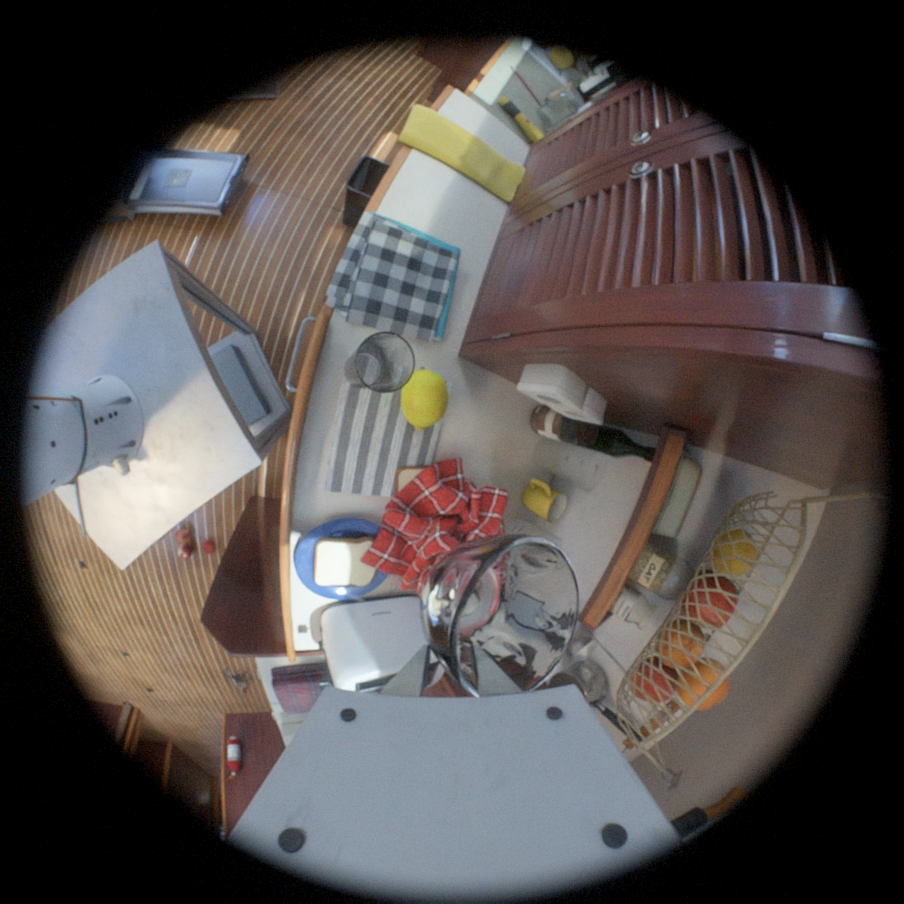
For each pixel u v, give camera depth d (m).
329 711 0.061
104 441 0.150
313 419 0.339
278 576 0.645
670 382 0.201
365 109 0.512
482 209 0.337
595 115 0.158
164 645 0.818
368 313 0.319
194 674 0.963
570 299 0.231
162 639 0.809
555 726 0.057
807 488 0.191
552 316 0.252
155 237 0.374
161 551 0.781
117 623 0.606
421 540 0.484
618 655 0.431
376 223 0.261
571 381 0.310
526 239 0.307
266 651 0.403
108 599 0.573
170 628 0.843
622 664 0.416
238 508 0.996
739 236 0.115
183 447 0.276
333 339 0.315
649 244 0.154
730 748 0.097
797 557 0.098
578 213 0.221
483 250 0.373
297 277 0.819
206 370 0.267
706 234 0.104
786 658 0.113
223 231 0.548
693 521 0.373
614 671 0.425
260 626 0.456
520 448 0.582
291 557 0.380
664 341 0.149
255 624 0.453
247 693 1.242
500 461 0.561
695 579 0.206
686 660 0.184
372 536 0.439
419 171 0.258
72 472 0.101
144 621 0.730
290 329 0.895
